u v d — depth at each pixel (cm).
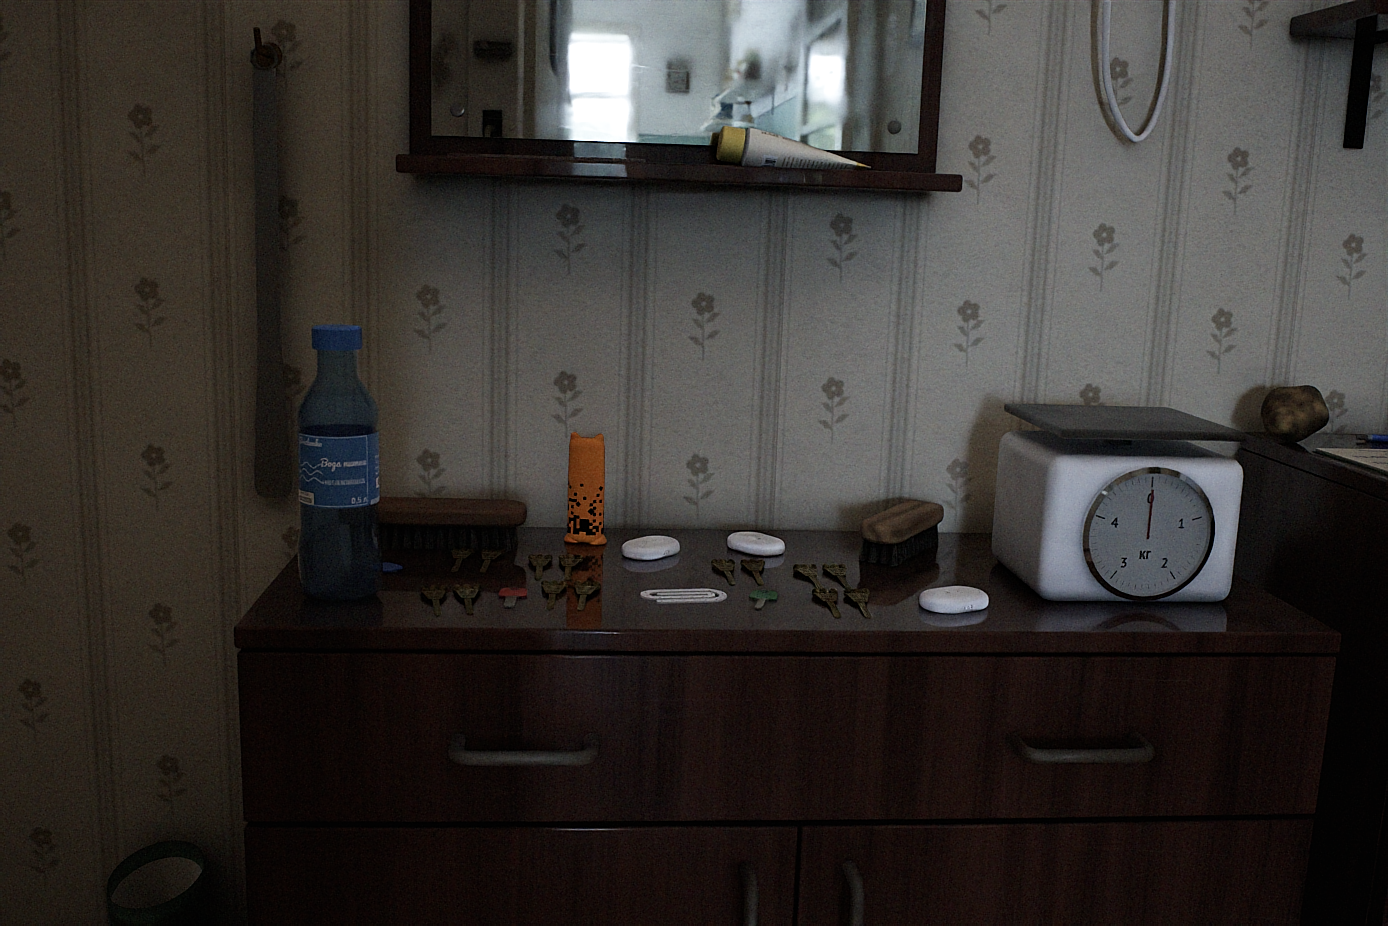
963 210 128.4
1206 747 104.3
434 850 100.7
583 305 127.2
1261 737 104.5
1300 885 107.4
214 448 127.0
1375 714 110.4
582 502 122.7
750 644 99.6
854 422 131.6
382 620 98.8
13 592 128.0
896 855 103.9
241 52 120.4
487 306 126.5
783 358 129.8
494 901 101.9
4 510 126.5
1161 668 102.7
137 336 124.4
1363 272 132.9
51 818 132.6
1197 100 128.2
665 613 103.0
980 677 101.6
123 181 121.7
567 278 126.6
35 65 119.1
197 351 125.1
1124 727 103.4
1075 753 99.3
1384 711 109.1
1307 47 128.1
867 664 100.6
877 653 101.3
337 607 101.6
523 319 127.0
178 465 127.0
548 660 98.6
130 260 123.0
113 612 129.2
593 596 107.0
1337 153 130.3
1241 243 131.3
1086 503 107.2
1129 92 127.6
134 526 127.8
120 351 124.5
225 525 128.5
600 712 99.7
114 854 133.9
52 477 126.2
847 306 129.3
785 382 130.2
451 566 114.5
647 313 127.9
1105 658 102.2
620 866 102.2
